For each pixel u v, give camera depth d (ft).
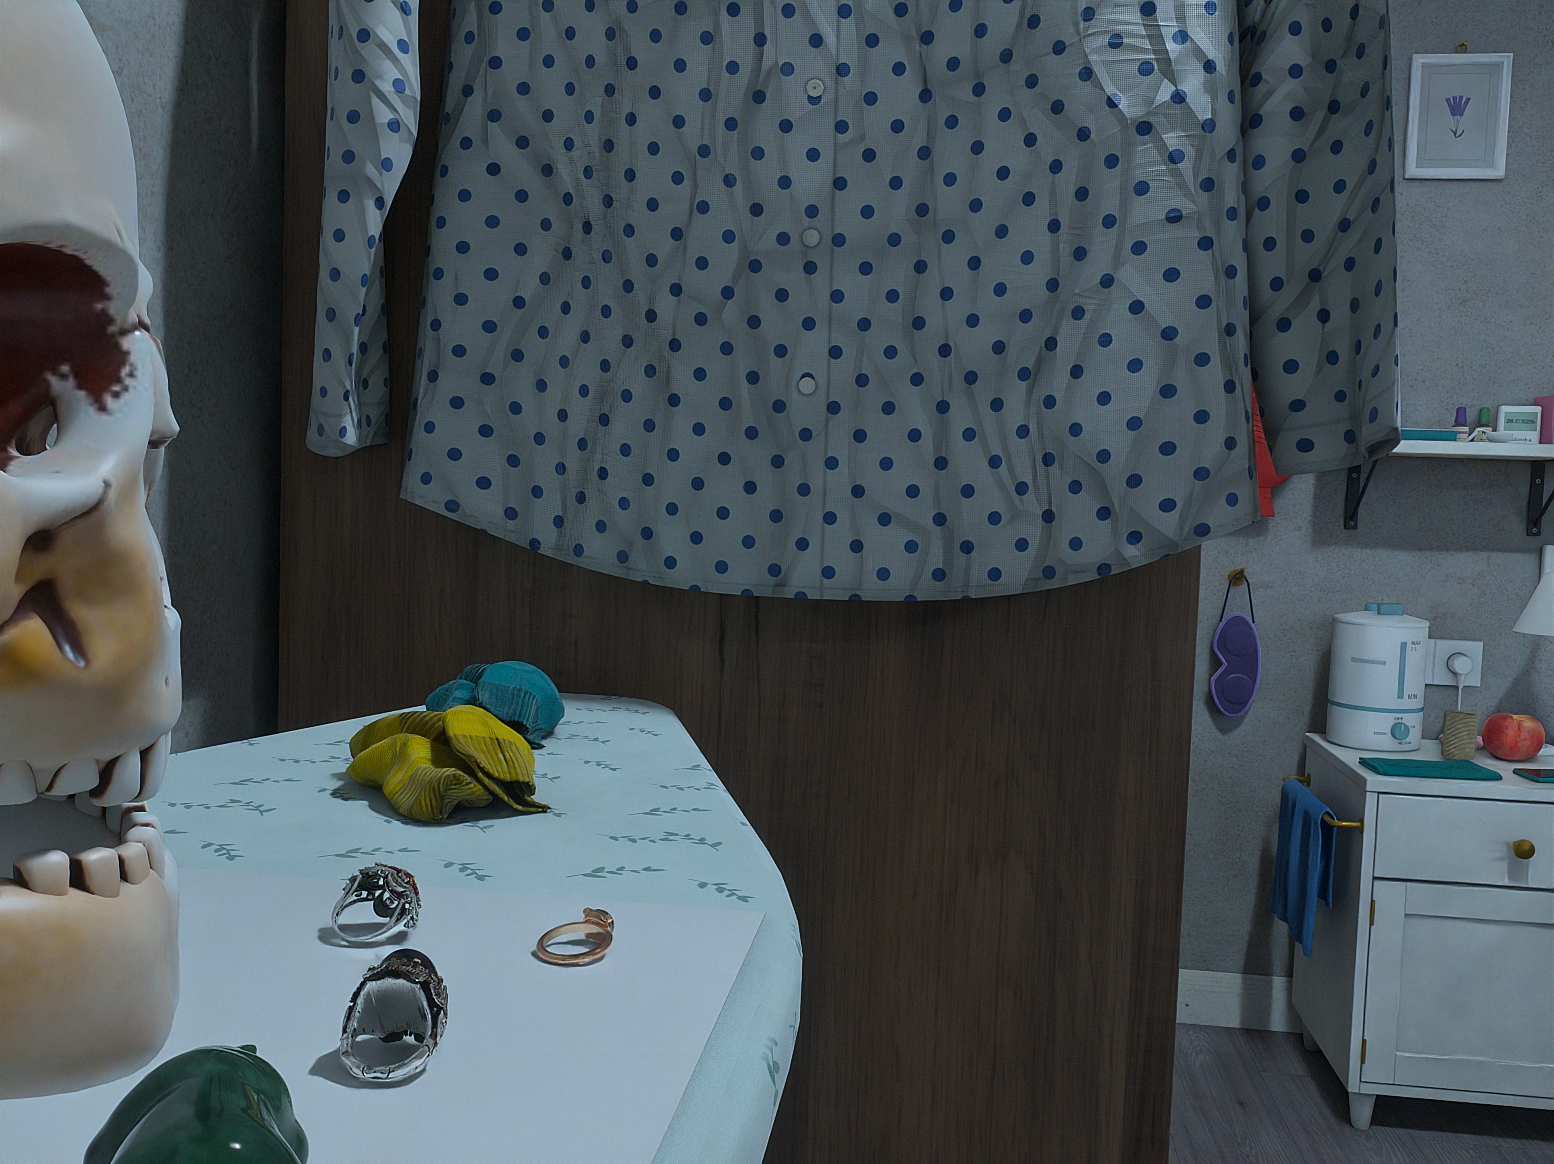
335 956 1.260
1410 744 7.839
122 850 0.415
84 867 0.399
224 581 2.943
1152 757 2.809
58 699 0.373
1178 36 2.473
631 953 1.294
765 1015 1.182
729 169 2.620
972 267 2.557
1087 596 2.808
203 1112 0.727
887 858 2.896
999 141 2.527
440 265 2.803
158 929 0.414
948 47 2.553
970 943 2.882
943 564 2.603
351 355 2.661
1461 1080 7.146
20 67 0.347
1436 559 8.374
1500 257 8.223
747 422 2.651
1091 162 2.490
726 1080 1.044
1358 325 2.515
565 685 2.969
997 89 2.524
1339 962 7.482
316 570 3.031
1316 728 8.528
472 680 2.411
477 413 2.799
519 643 2.977
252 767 2.031
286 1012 1.128
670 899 1.482
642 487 2.708
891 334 2.606
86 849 0.440
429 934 1.328
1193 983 8.687
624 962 1.270
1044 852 2.850
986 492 2.576
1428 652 8.384
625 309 2.682
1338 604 8.467
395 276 2.967
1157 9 2.470
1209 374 2.533
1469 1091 7.154
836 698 2.890
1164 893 2.822
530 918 1.385
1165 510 2.557
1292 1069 8.049
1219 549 8.544
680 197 2.637
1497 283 8.234
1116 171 2.490
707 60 2.613
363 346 2.839
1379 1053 7.194
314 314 2.996
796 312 2.626
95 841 0.441
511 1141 0.924
